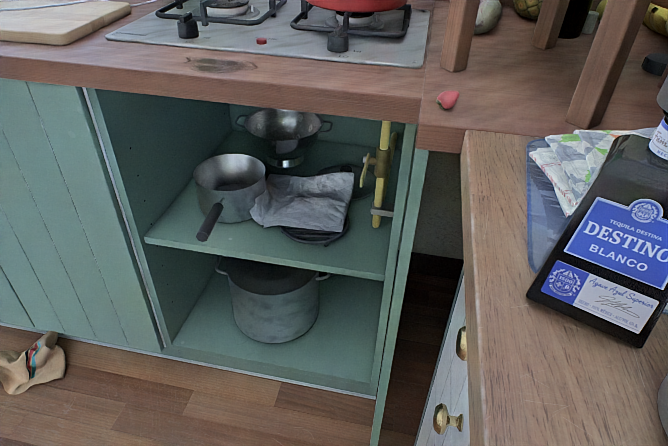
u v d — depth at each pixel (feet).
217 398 4.114
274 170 4.073
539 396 0.933
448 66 2.386
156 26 2.843
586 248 0.968
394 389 4.228
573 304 1.054
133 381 4.226
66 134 2.757
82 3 3.059
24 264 3.631
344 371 3.843
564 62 2.559
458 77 2.336
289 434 3.871
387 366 2.982
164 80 2.323
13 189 3.139
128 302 3.656
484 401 0.923
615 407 0.918
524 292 1.162
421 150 2.016
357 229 3.445
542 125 1.922
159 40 2.627
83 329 4.031
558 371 0.981
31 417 3.933
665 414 0.877
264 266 3.846
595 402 0.926
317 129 4.157
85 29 2.702
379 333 3.371
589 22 2.974
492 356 1.007
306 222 3.385
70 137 2.765
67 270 3.565
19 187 3.115
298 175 4.018
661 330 1.076
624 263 0.938
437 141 1.958
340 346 4.041
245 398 4.120
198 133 3.950
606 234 0.929
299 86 2.198
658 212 0.853
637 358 1.012
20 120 2.764
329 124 4.415
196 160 3.985
